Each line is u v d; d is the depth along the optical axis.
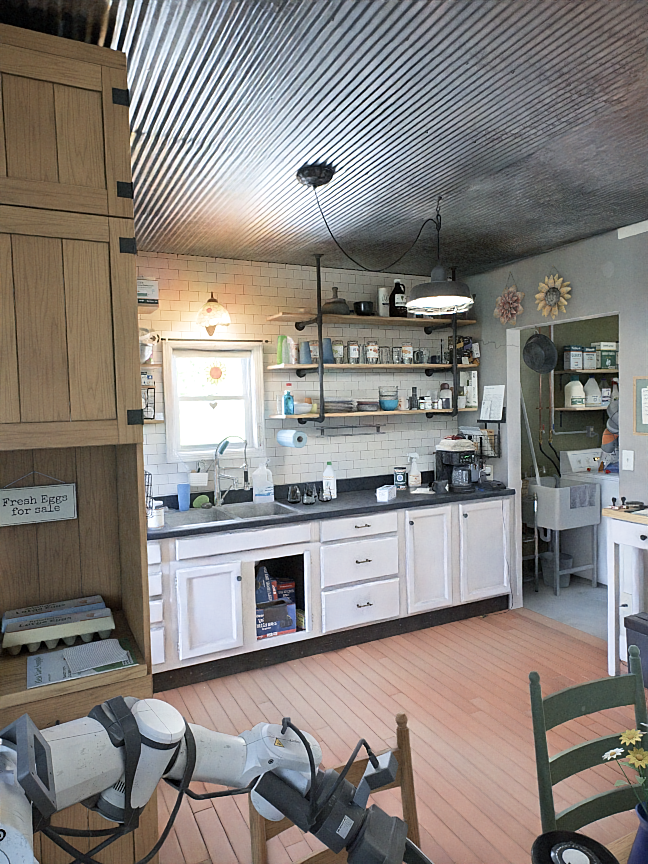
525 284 4.114
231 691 3.273
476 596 4.168
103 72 1.520
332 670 3.491
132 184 1.554
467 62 1.698
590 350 5.254
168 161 2.327
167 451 3.782
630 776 2.477
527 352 4.174
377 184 2.633
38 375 1.482
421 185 2.658
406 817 1.192
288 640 3.558
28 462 1.892
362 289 4.397
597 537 4.889
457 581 4.114
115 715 0.758
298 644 3.655
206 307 3.652
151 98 1.851
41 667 1.598
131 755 0.744
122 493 1.901
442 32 1.556
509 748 2.686
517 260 4.169
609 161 2.449
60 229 1.488
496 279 4.364
